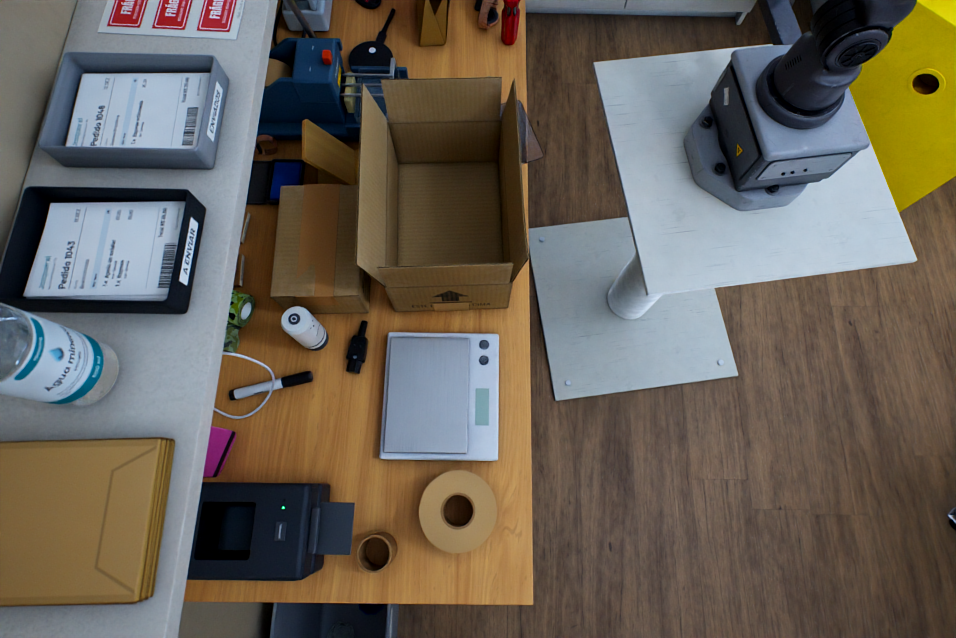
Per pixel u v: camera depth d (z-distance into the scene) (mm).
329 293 901
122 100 643
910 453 1793
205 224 619
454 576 869
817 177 980
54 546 491
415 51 1171
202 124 612
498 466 919
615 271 1955
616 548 1696
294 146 1098
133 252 588
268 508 781
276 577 755
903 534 1719
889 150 1843
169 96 645
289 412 942
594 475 1760
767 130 892
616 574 1674
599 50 2261
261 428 933
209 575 755
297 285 904
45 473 509
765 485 1757
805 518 1729
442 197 1064
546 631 1626
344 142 1102
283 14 1130
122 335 580
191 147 625
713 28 2303
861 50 759
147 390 563
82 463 512
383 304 1002
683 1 2178
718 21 2314
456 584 865
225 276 604
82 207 603
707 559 1690
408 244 1033
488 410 925
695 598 1657
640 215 1038
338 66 1012
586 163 2101
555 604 1648
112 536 494
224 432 884
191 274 592
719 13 2306
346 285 906
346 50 1169
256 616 1330
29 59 640
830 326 1919
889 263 1016
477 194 1066
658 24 2305
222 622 1151
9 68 613
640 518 1723
